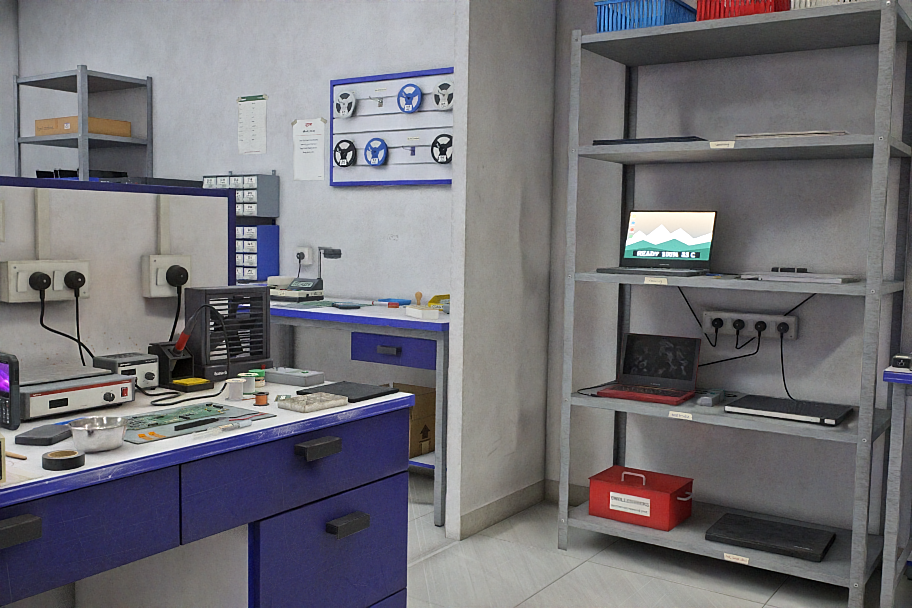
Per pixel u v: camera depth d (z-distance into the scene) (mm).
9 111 5777
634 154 3002
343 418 1765
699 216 3165
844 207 3022
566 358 3112
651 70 3379
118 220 2005
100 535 1338
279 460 1636
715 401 3002
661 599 2752
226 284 2272
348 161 4180
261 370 2015
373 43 4129
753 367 3227
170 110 4970
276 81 4495
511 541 3244
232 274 2281
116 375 1781
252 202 4424
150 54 5041
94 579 1891
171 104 4963
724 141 2759
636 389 3178
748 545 2862
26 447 1428
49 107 5632
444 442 3366
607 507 3135
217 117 4756
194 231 2180
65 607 1954
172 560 1737
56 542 1279
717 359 3300
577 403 3101
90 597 1903
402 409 1931
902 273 2929
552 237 3660
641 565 3030
